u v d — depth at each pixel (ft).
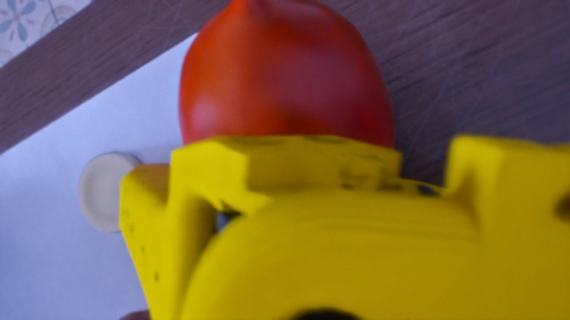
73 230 0.588
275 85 0.253
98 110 0.577
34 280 0.609
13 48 3.086
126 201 0.265
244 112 0.258
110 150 0.570
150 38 0.554
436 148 0.442
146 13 0.556
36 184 0.610
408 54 0.452
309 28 0.269
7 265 0.625
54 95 0.603
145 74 0.554
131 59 0.563
